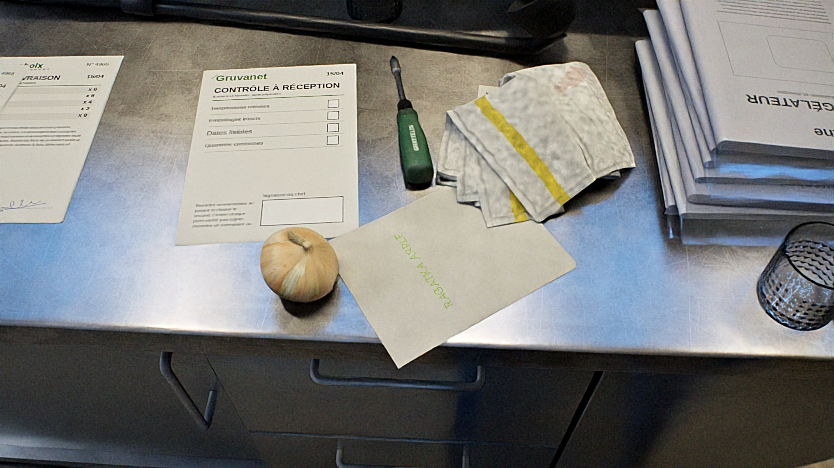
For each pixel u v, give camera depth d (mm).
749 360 727
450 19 1042
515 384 879
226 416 1191
